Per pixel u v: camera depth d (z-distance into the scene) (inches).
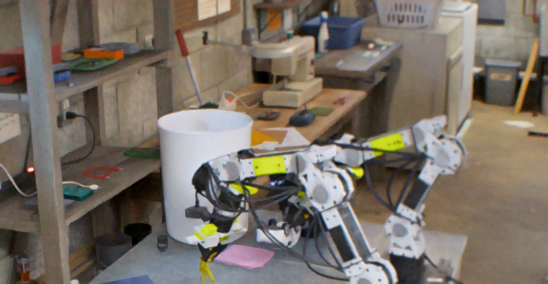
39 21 89.25
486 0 278.91
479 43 287.74
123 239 120.75
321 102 165.54
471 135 249.36
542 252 170.05
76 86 97.81
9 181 109.35
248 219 113.20
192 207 88.10
